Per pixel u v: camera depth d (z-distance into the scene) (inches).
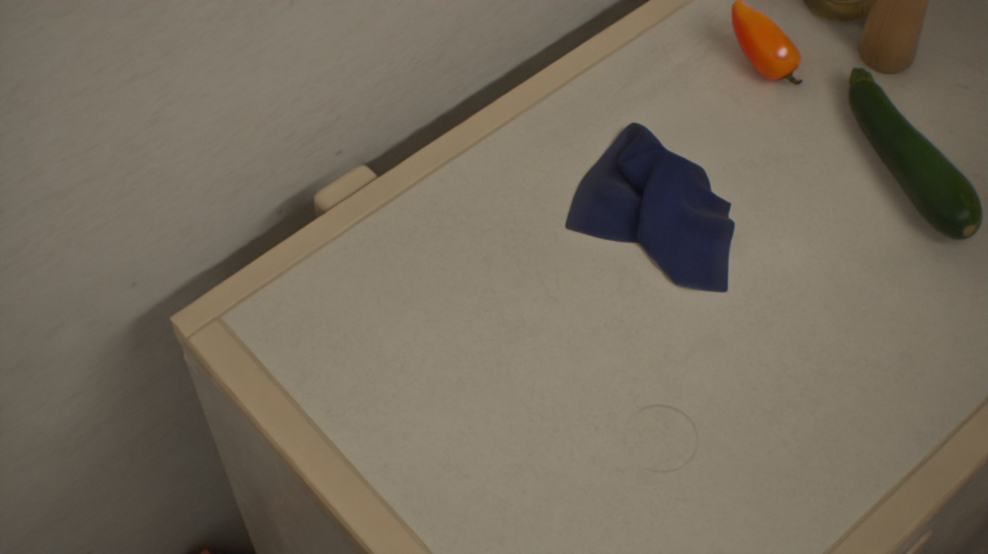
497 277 46.60
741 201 48.29
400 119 53.22
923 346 45.08
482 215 47.98
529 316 45.78
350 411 43.89
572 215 47.90
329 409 43.93
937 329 45.43
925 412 43.74
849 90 49.83
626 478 42.60
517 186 48.65
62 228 43.98
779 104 50.69
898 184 48.70
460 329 45.52
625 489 42.40
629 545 41.40
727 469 42.74
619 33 52.55
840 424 43.55
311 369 44.72
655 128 50.05
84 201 43.88
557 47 57.51
